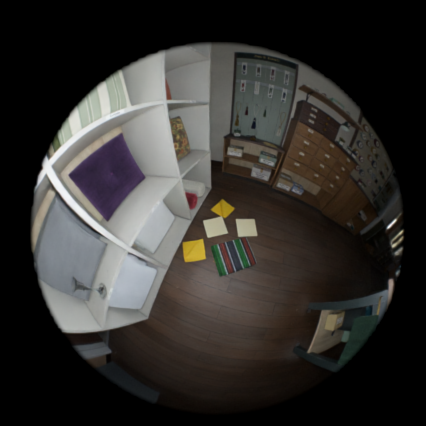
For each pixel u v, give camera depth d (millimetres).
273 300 719
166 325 589
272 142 1005
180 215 979
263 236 1028
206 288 785
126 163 391
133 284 472
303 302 667
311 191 1314
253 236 1027
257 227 1079
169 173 566
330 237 1026
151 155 465
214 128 1113
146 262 768
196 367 367
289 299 706
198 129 642
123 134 316
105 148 230
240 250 851
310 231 1070
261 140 1007
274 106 557
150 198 497
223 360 429
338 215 966
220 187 1376
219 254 826
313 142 558
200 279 821
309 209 1267
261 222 1112
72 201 87
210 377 291
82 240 192
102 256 318
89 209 314
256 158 1231
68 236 118
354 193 557
